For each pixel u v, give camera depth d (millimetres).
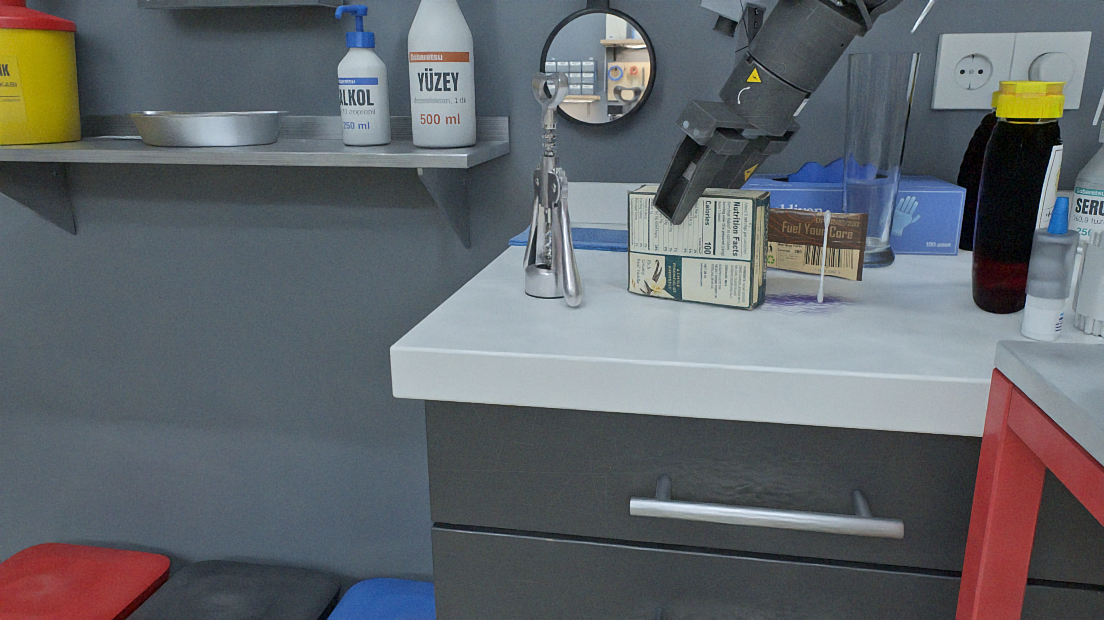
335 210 1088
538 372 534
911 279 724
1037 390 401
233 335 1169
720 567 572
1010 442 443
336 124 1047
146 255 1159
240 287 1146
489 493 589
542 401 539
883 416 500
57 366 1239
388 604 1095
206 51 1060
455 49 881
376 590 1129
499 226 1053
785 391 507
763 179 882
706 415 521
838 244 715
